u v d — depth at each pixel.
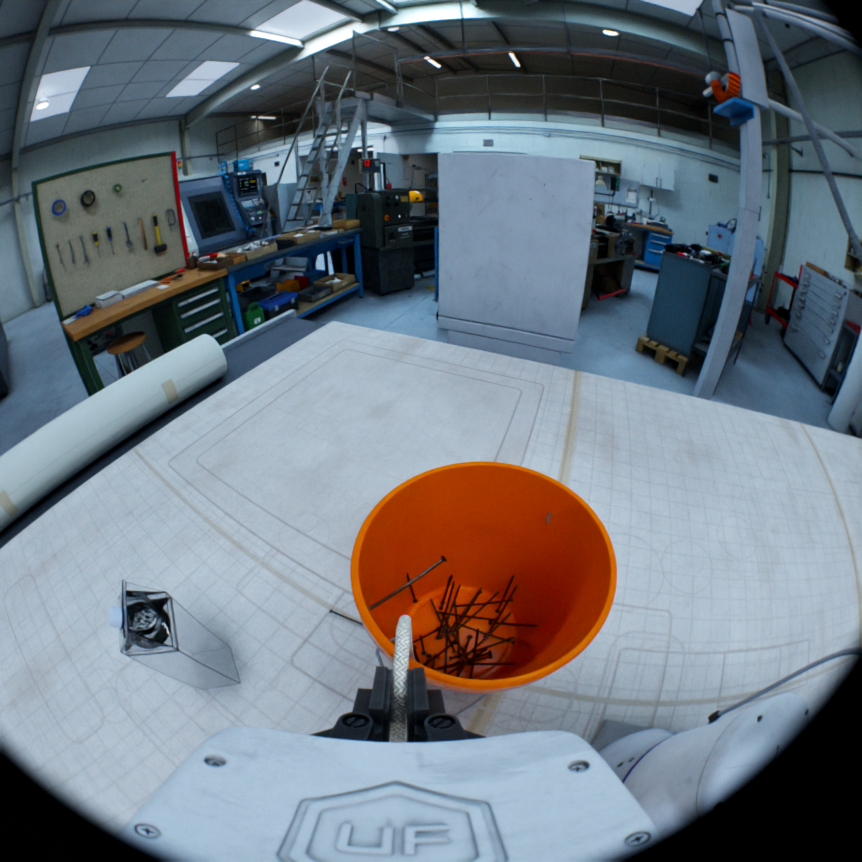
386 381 1.078
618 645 0.332
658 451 0.703
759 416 0.720
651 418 0.819
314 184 10.533
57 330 4.150
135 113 6.569
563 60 6.457
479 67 8.784
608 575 0.242
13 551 0.382
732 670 0.179
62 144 5.503
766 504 0.446
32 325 4.657
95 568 0.442
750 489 0.506
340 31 5.368
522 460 0.748
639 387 0.960
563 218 1.135
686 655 0.260
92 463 0.755
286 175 9.536
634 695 0.241
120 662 0.287
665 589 0.391
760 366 2.339
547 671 0.172
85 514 0.557
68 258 1.689
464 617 0.434
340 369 1.153
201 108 8.083
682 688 0.209
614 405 0.894
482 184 1.230
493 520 0.419
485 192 1.239
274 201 5.086
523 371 1.094
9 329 4.703
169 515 0.606
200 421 0.908
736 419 0.738
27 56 1.609
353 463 0.772
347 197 4.358
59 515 0.530
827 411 1.444
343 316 3.746
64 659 0.233
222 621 0.416
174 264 2.538
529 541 0.394
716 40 2.158
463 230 1.353
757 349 2.666
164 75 5.180
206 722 0.244
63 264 1.663
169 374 0.955
